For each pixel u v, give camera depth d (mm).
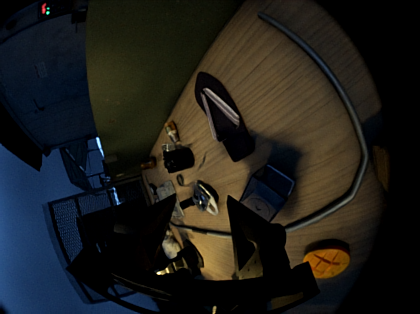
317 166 118
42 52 411
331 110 71
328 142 91
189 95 375
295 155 157
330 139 87
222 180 348
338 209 69
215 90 275
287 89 134
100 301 633
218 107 264
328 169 98
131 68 242
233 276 343
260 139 220
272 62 134
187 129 436
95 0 53
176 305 594
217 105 264
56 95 974
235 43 175
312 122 112
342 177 70
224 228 376
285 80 130
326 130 91
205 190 385
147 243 97
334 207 78
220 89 261
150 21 138
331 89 56
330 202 92
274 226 54
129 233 68
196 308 511
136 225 70
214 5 109
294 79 113
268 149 208
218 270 445
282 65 120
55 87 873
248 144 238
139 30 152
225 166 327
